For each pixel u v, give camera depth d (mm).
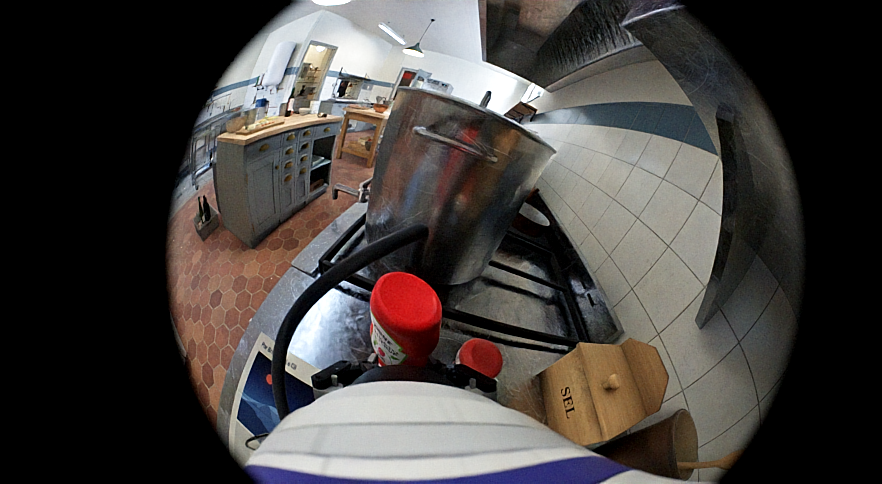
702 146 249
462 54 3405
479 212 298
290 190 1109
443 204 275
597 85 846
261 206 798
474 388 134
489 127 215
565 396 242
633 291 434
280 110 793
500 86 4386
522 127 221
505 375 294
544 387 290
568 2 422
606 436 145
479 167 249
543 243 784
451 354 286
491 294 489
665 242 371
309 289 56
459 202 277
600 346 267
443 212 283
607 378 219
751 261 121
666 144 382
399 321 132
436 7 1209
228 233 678
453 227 302
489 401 53
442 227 298
